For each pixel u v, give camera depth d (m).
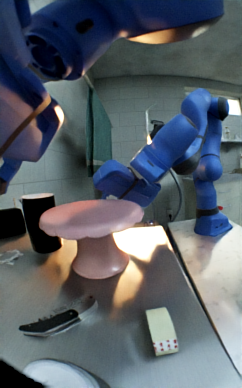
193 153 0.413
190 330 0.072
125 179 0.325
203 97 0.497
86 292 0.139
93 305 0.106
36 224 0.224
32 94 0.078
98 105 0.934
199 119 0.483
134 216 0.202
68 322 0.069
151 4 0.060
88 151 0.780
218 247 0.479
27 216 0.220
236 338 0.079
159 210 1.739
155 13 0.068
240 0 0.455
